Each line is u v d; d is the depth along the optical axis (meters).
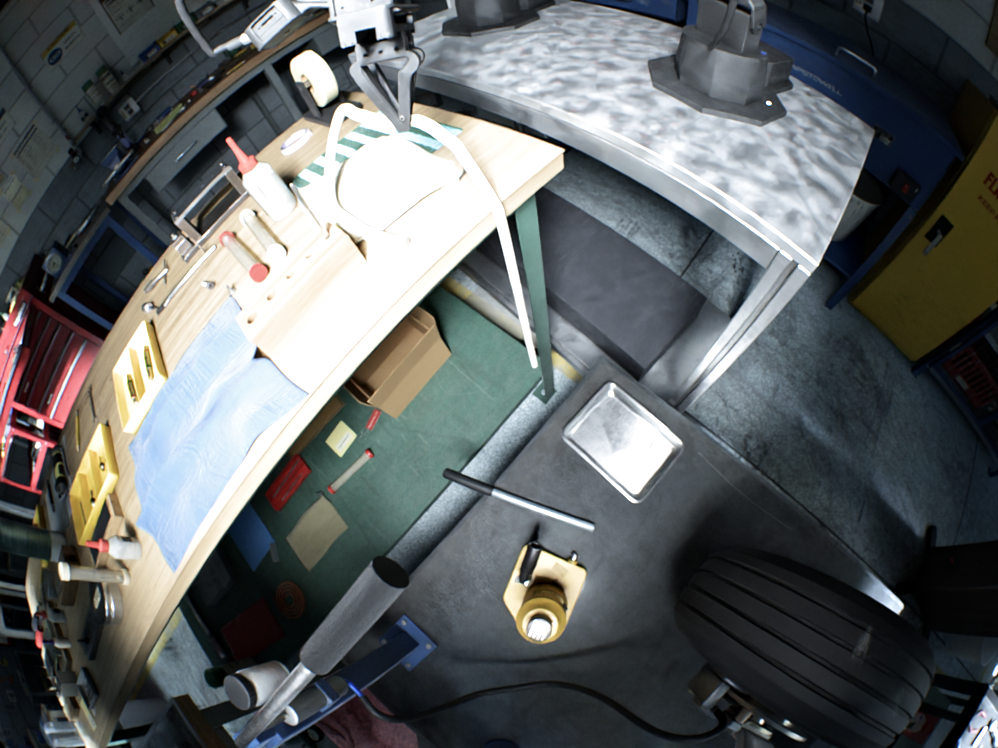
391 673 0.577
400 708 0.545
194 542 0.287
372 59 0.206
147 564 0.283
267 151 0.536
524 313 0.557
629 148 0.359
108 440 0.350
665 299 0.995
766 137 0.335
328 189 0.371
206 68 1.163
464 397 1.013
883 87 0.412
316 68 0.414
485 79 0.443
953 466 0.790
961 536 0.665
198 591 0.896
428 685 0.562
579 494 0.664
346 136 0.487
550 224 1.147
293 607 0.856
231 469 0.308
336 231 0.336
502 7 0.502
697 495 0.626
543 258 1.101
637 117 0.366
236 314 0.381
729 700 0.293
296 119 1.389
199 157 1.512
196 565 0.297
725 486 0.622
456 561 0.650
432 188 0.387
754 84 0.322
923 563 0.708
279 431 0.317
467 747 0.500
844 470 0.941
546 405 1.200
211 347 0.343
